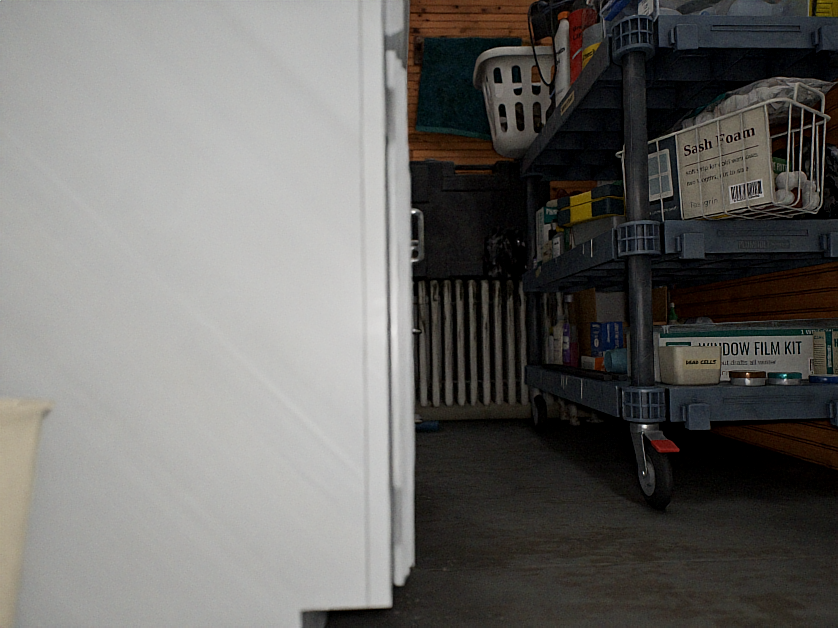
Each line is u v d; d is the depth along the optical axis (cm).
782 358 119.0
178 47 48.2
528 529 93.9
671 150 109.6
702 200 104.7
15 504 35.8
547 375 162.5
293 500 47.4
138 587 46.6
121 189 47.6
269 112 48.4
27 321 46.9
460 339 201.1
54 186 47.4
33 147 47.4
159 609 46.6
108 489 46.8
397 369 49.4
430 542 88.7
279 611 47.1
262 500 47.3
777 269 140.5
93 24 48.0
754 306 158.5
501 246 202.6
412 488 55.2
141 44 48.1
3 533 34.8
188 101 48.1
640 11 113.3
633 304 107.9
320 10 48.9
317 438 47.7
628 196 109.0
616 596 69.4
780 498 109.0
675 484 120.4
